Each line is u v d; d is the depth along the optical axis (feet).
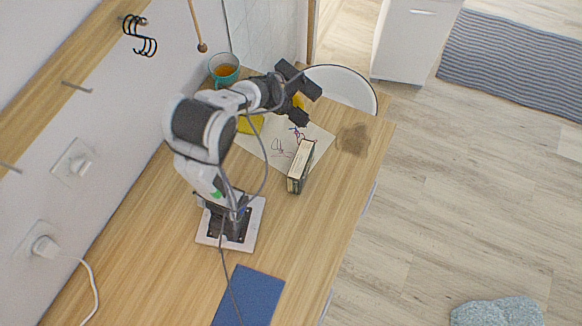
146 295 2.967
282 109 2.962
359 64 7.637
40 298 2.812
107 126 2.767
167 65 3.159
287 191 3.331
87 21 2.207
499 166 6.752
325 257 3.102
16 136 2.027
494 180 6.641
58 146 2.414
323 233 3.183
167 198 3.293
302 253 3.113
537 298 5.846
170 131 1.954
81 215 2.881
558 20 8.182
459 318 5.316
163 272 3.039
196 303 2.947
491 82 7.469
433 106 7.250
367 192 3.336
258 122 3.566
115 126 2.849
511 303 5.353
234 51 4.150
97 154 2.784
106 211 3.157
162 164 3.423
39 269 2.684
